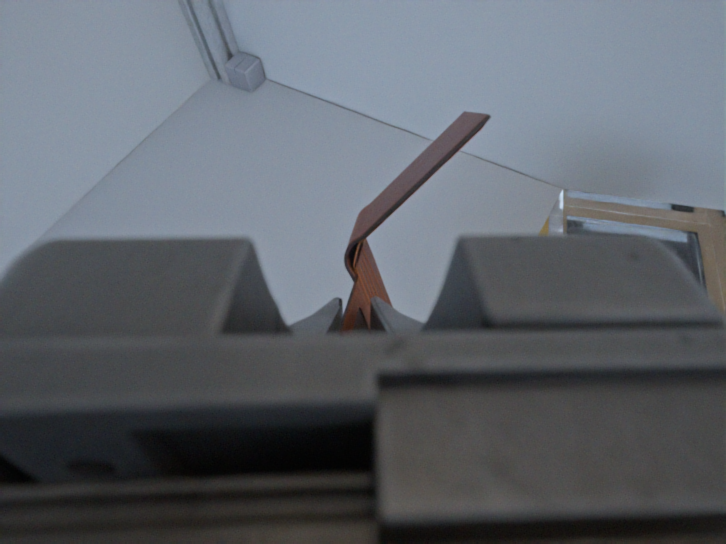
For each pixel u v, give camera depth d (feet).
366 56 1.743
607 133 1.489
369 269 0.627
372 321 0.442
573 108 1.477
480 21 1.399
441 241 1.674
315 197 1.798
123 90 1.802
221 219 1.759
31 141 1.574
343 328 0.422
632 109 1.382
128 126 1.891
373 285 0.620
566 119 1.523
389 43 1.639
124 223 1.764
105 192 1.846
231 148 1.947
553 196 1.761
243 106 2.077
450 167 1.852
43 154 1.629
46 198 1.707
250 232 1.723
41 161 1.633
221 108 2.075
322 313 0.374
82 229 1.757
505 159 1.808
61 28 1.510
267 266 1.645
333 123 2.003
